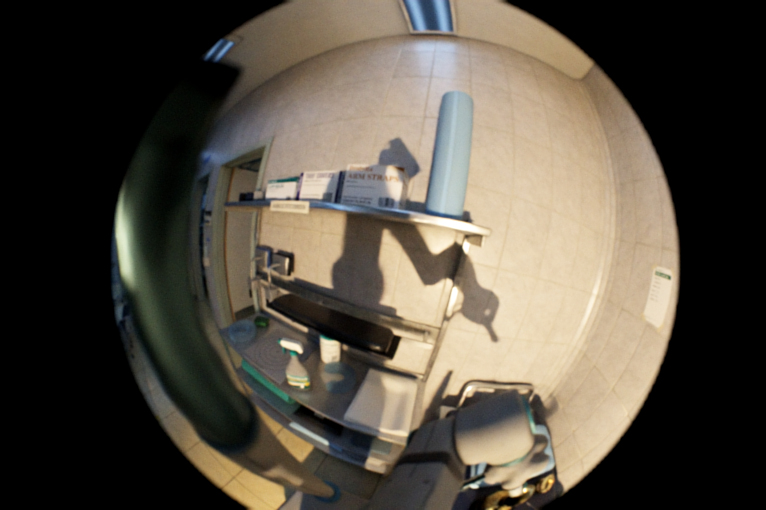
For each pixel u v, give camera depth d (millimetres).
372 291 780
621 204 293
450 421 141
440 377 775
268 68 561
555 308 579
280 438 682
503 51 334
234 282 1506
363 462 631
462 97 377
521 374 663
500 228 605
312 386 611
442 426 137
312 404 518
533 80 361
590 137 339
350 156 700
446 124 419
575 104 300
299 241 840
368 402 596
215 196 1072
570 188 474
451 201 458
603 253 442
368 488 470
